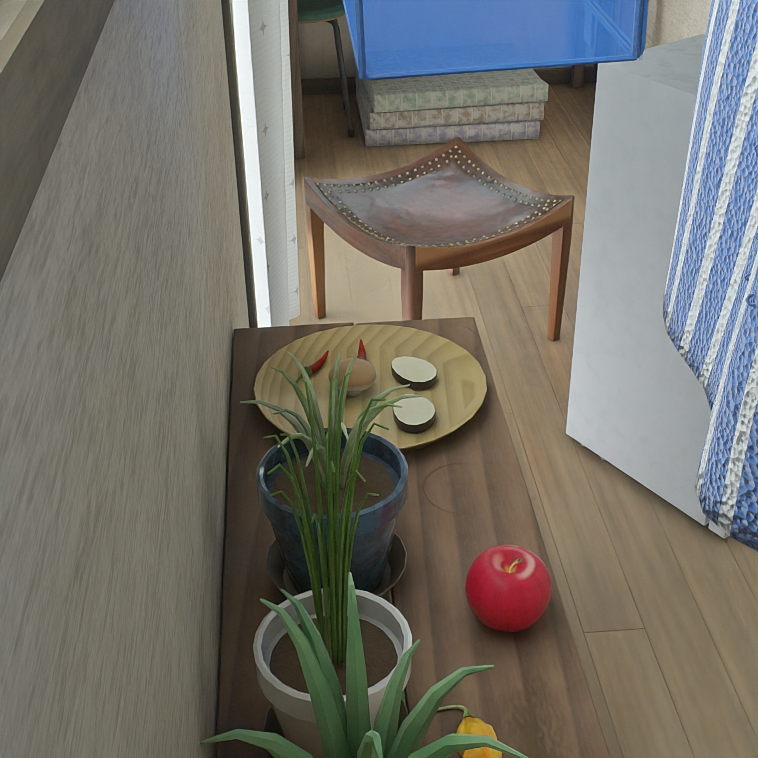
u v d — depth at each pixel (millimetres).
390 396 1438
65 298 479
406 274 2612
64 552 449
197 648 910
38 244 435
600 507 2418
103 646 518
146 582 660
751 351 263
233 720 1017
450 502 1266
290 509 1051
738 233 315
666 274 2196
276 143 2012
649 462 2412
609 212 2268
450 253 2638
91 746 479
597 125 2218
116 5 673
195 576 926
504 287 3233
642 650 2079
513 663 1068
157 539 716
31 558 397
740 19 299
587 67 4639
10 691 360
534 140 4158
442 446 1353
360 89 4339
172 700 743
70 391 478
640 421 2393
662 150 2103
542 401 2754
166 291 840
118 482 584
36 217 434
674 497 2383
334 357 1517
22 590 382
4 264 316
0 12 365
